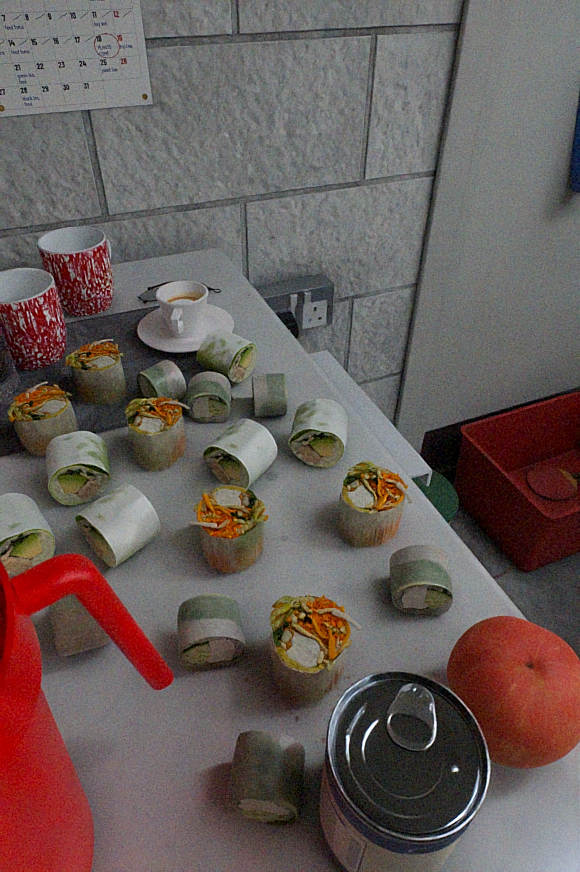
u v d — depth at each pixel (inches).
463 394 61.93
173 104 33.41
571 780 14.07
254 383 23.53
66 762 10.81
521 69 41.89
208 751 14.53
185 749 14.56
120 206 35.65
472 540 62.02
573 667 13.31
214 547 17.66
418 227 45.24
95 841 13.08
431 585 16.46
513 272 53.89
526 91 43.11
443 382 59.45
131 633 10.74
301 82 35.42
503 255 52.12
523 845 13.07
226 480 21.19
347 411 24.81
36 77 30.10
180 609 16.12
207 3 31.14
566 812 13.56
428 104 39.47
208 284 33.61
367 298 47.50
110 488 21.33
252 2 31.91
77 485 20.11
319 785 13.96
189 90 33.30
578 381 69.01
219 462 20.95
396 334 51.19
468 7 36.04
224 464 20.65
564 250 54.77
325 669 14.37
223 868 12.72
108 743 14.66
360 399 26.68
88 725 14.99
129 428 21.38
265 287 42.45
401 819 10.17
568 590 57.38
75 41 29.84
